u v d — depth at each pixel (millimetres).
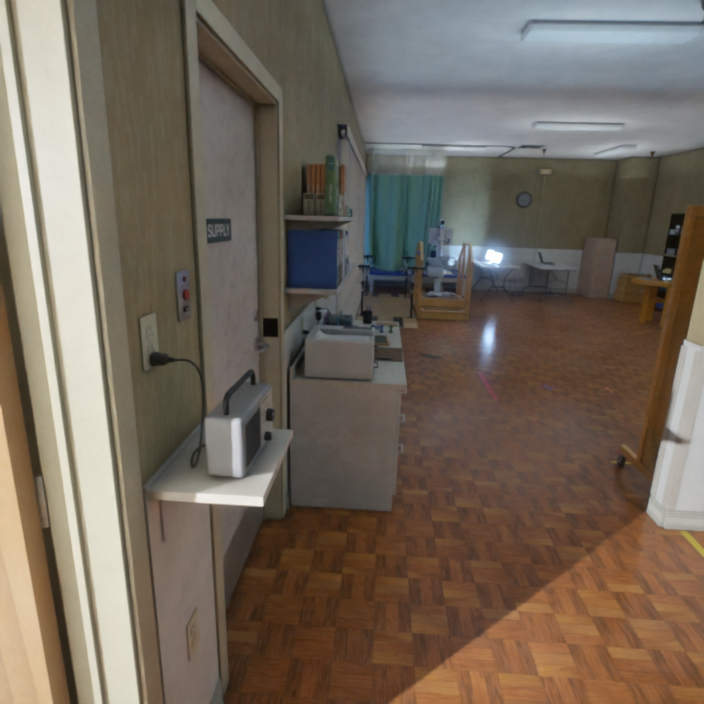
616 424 4030
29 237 794
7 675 1005
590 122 6942
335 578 2216
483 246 11479
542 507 2820
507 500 2880
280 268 2288
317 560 2329
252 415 1107
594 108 6101
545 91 5388
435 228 9275
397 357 3022
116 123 872
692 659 1853
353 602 2081
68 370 862
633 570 2325
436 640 1905
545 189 11072
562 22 3502
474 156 10973
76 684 1055
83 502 932
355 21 3628
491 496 2917
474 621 2001
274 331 2357
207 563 1441
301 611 2025
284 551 2384
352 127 6566
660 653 1875
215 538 1493
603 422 4063
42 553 947
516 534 2568
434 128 7771
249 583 2170
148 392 1039
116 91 867
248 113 2018
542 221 11256
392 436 2617
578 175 10955
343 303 5228
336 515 2685
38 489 922
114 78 859
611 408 4379
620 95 5453
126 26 890
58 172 774
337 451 2659
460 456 3401
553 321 8205
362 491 2714
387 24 3665
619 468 3300
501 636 1932
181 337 1200
